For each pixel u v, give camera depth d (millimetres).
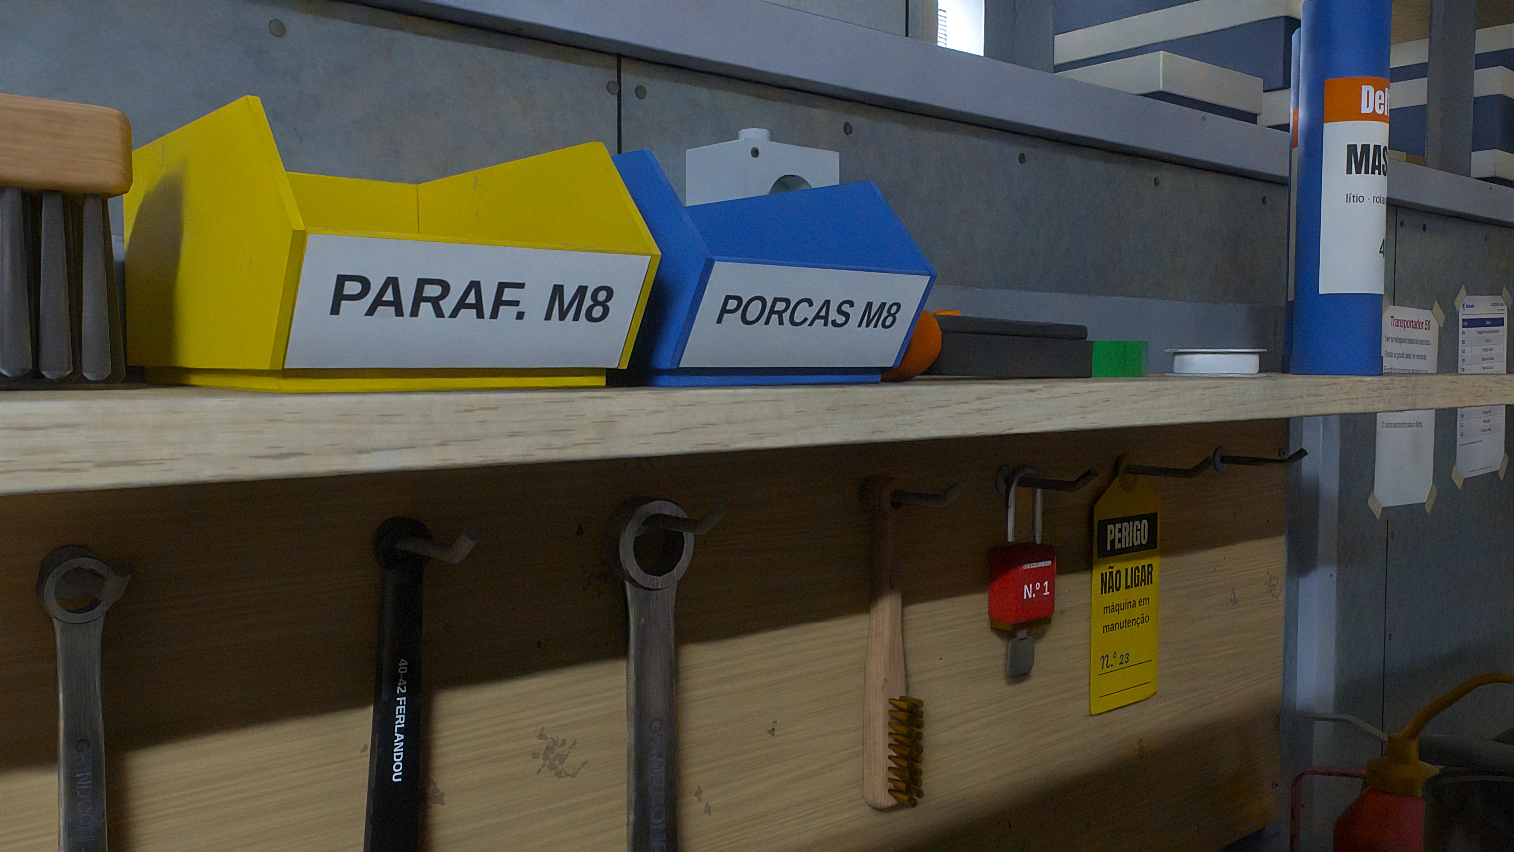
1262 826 940
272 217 306
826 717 633
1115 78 1314
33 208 342
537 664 520
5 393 306
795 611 616
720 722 587
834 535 631
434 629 489
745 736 597
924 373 540
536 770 522
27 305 323
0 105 314
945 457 686
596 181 382
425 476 484
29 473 264
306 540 454
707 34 680
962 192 855
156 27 517
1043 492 745
